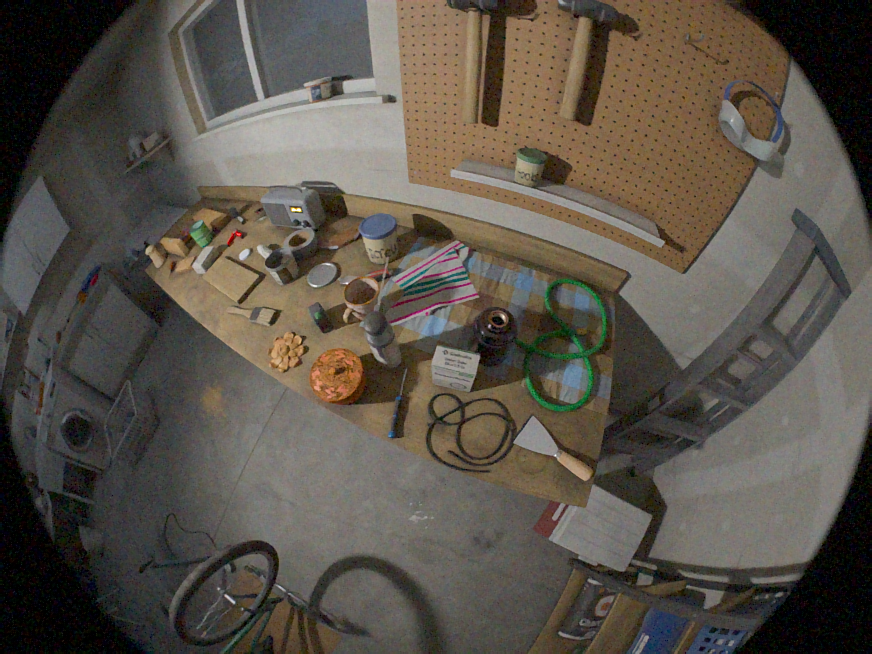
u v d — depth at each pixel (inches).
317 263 31.57
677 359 32.72
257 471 47.08
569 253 27.70
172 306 73.37
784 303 13.74
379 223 28.24
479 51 12.86
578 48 9.97
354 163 29.58
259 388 58.17
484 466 19.51
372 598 33.70
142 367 58.60
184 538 32.55
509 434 20.86
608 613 17.30
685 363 32.34
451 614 31.92
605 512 32.51
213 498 41.37
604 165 18.05
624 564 26.13
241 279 29.72
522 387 23.06
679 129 11.50
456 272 29.86
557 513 36.63
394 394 22.86
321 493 46.04
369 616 30.95
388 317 26.74
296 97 24.40
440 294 28.14
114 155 30.14
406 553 40.01
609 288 28.75
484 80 16.15
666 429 30.43
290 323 26.82
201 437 49.47
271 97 24.73
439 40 13.85
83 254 31.99
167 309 72.67
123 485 33.74
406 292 28.10
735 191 11.54
